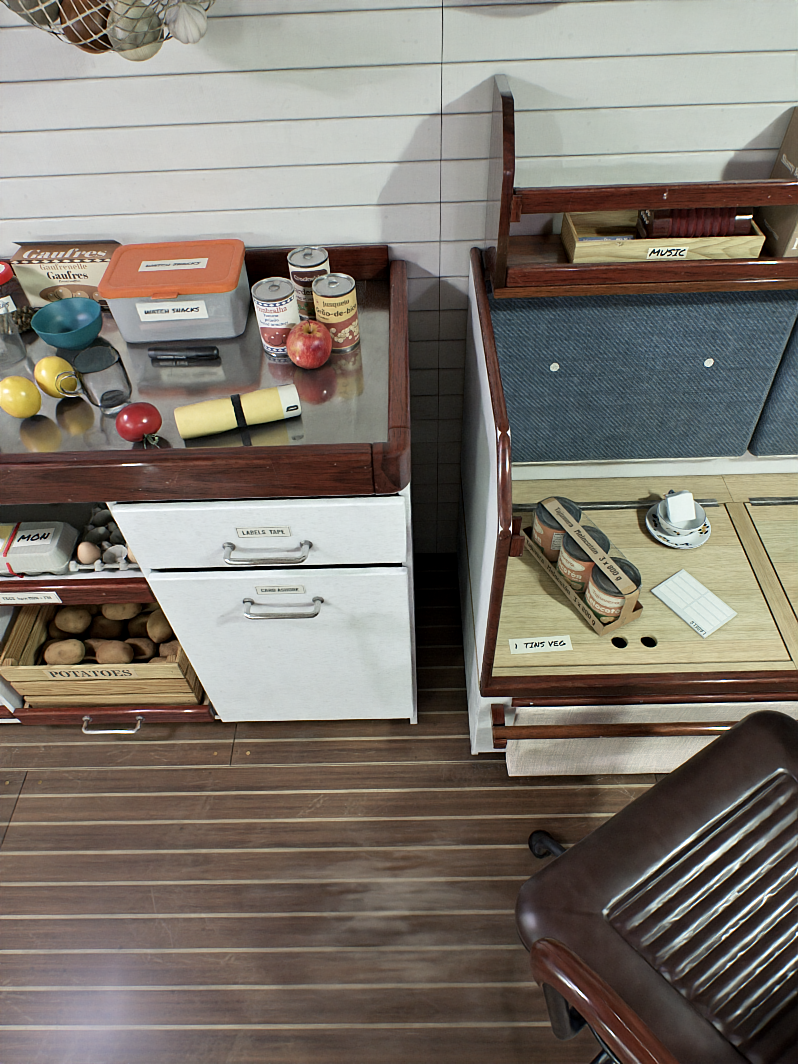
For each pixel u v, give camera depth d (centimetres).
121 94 113.0
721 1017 79.9
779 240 120.0
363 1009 132.1
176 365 120.4
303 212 128.1
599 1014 63.5
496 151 110.7
